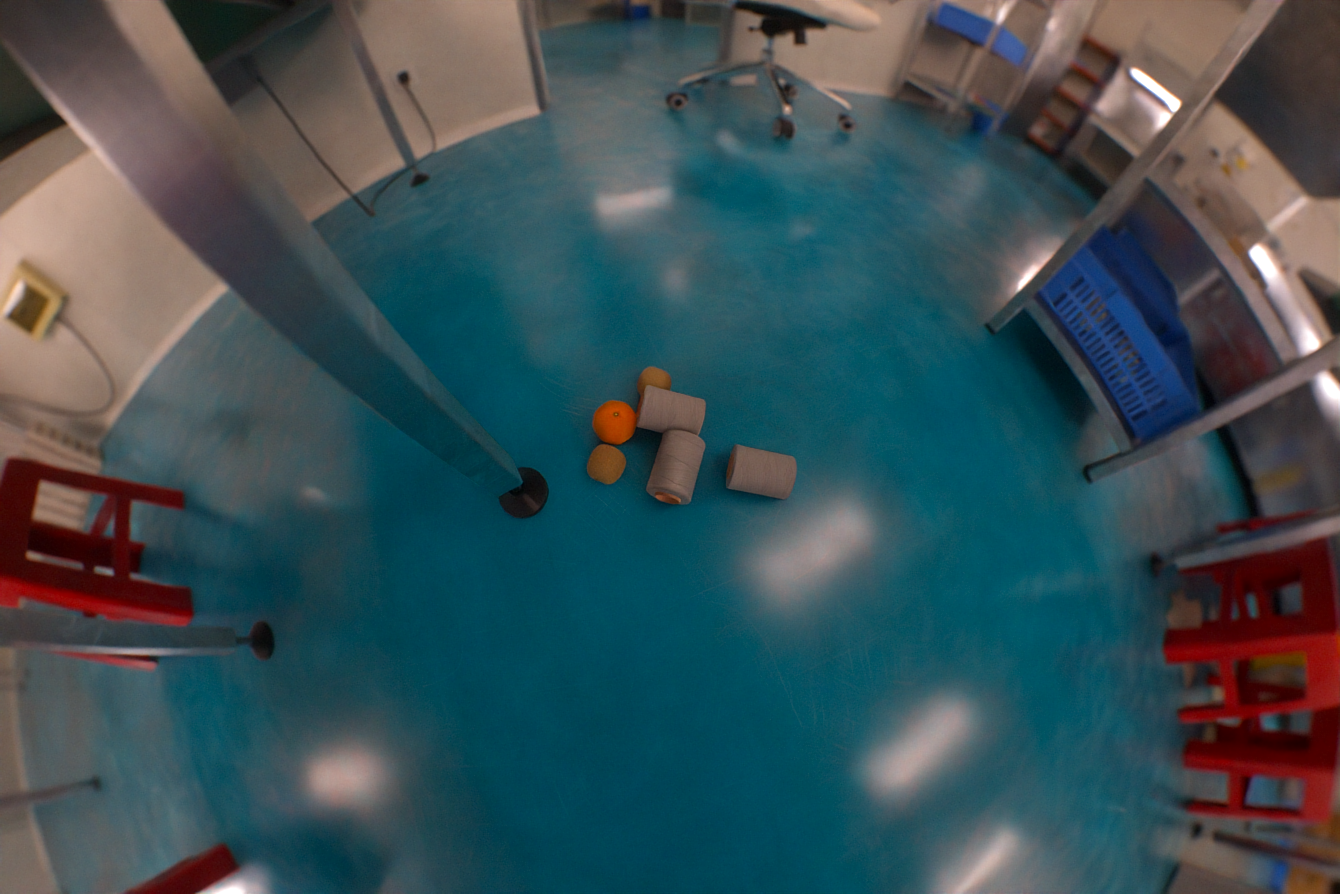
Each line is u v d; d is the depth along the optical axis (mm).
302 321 121
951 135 1205
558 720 379
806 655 403
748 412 521
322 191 808
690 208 705
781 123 838
